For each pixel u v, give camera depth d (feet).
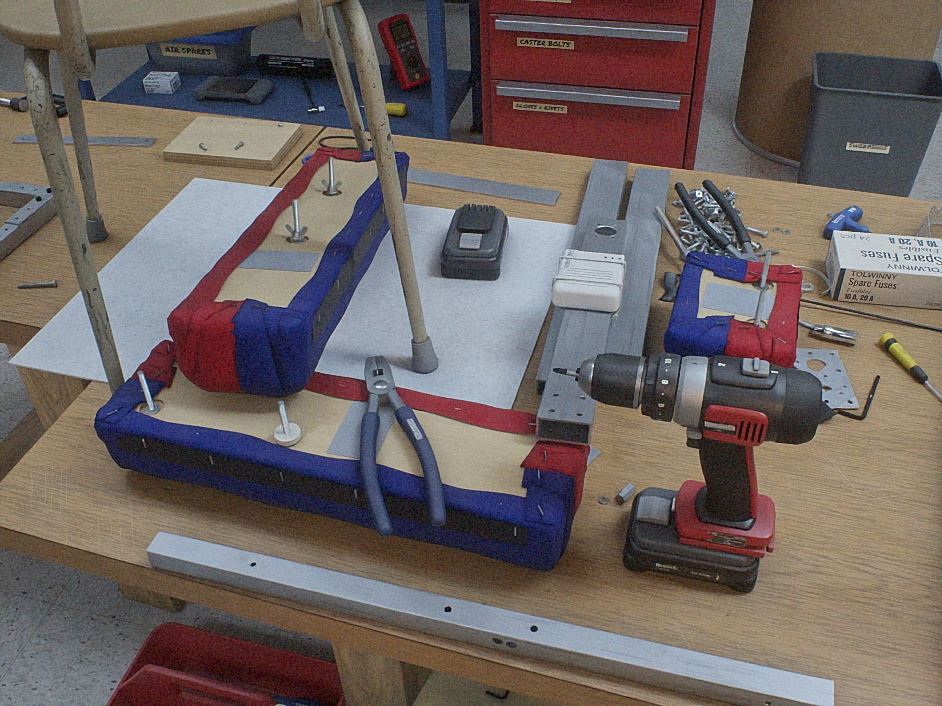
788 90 9.017
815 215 4.262
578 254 3.495
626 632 2.623
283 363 2.847
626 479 3.066
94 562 2.946
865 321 3.655
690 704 2.446
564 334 3.168
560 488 2.673
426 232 4.245
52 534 2.969
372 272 4.016
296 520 2.982
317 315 2.926
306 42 12.438
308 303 2.928
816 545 2.829
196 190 4.623
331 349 3.624
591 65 7.888
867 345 3.542
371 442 2.779
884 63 8.295
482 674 2.629
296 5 2.699
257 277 3.099
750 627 2.618
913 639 2.565
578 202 4.419
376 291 3.908
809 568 2.765
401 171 4.143
